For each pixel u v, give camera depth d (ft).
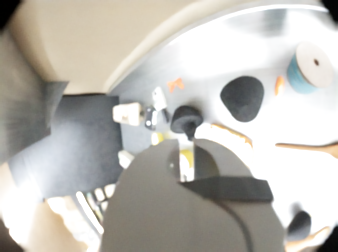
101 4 0.275
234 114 0.510
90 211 6.861
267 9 0.178
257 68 0.535
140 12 0.433
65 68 0.807
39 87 0.681
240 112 0.471
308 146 0.298
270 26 0.282
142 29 0.613
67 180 1.661
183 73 1.012
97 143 2.325
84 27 0.400
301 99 0.337
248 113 0.449
